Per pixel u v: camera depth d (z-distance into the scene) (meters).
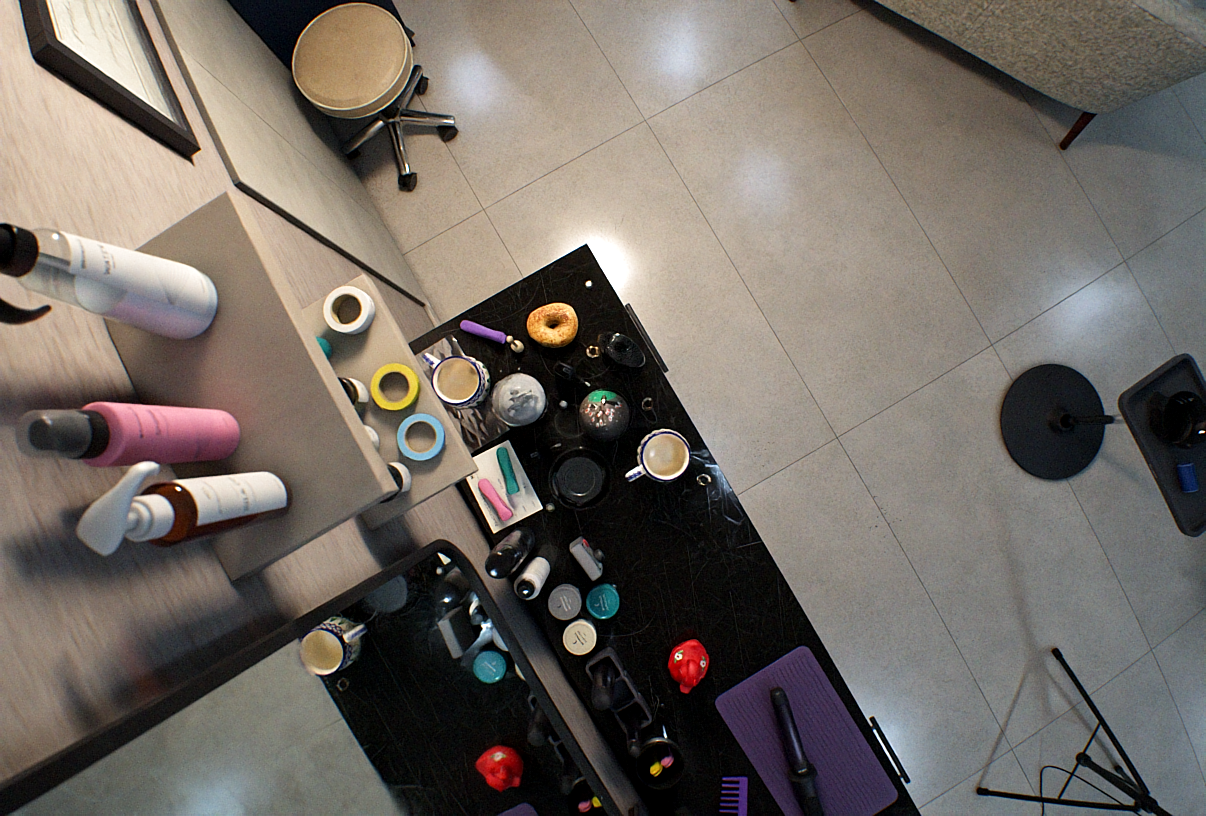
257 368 0.510
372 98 1.645
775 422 2.053
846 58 2.118
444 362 1.172
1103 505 2.041
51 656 0.315
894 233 2.087
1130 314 2.075
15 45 0.541
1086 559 2.031
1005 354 2.066
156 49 0.864
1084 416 1.878
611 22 2.123
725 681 1.227
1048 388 2.027
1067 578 2.028
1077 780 1.991
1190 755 1.993
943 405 2.057
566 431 1.252
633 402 1.255
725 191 2.093
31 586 0.326
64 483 0.389
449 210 2.088
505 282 2.076
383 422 0.808
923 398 2.058
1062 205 2.094
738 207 2.090
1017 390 2.036
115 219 0.604
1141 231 2.090
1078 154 2.104
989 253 2.084
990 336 2.069
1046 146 2.105
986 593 2.025
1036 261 2.083
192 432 0.444
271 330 0.512
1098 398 2.038
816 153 2.100
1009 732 2.001
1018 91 2.115
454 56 2.116
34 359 0.414
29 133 0.518
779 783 1.213
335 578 0.662
